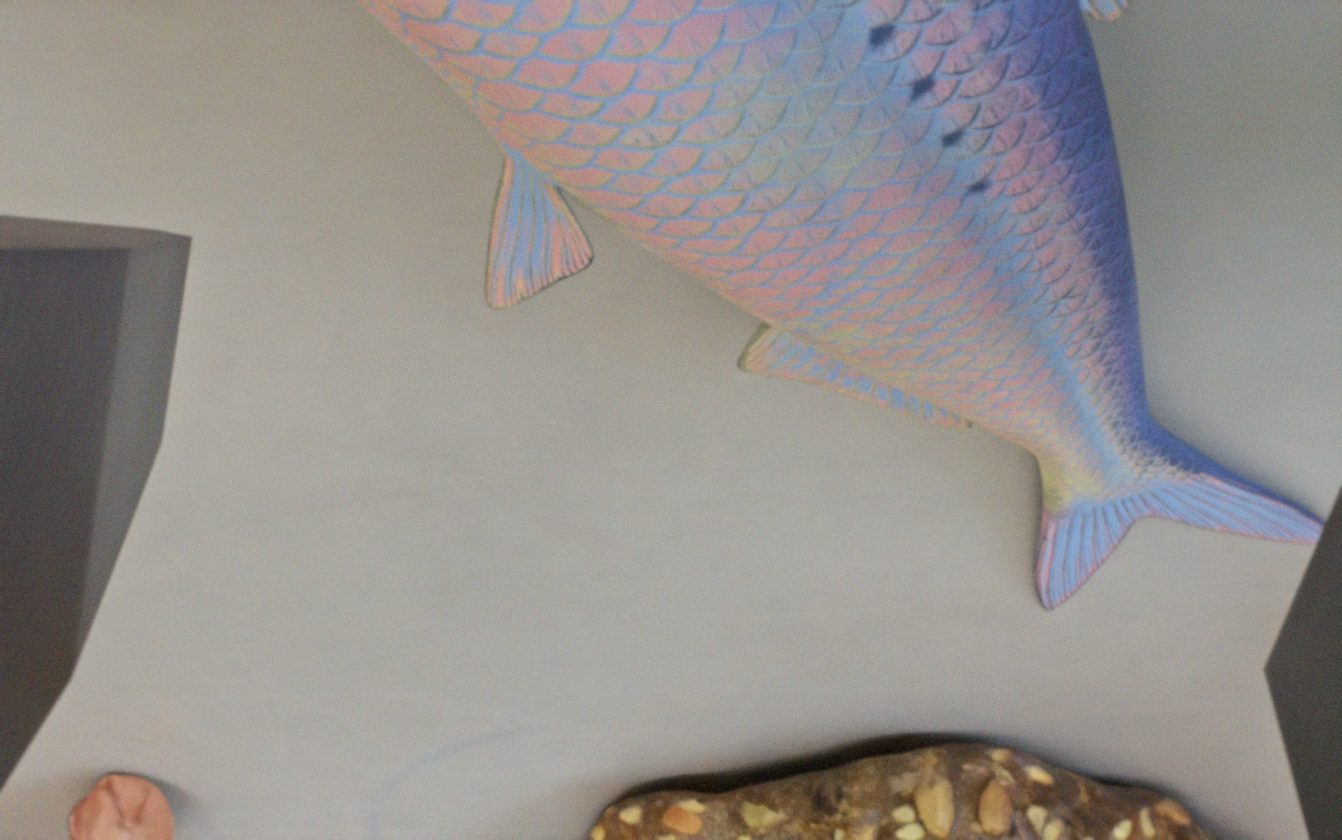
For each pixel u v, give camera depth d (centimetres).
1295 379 24.7
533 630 29.1
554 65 15.7
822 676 30.4
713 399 24.8
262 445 25.4
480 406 24.8
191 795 33.1
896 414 25.1
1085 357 22.0
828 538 27.3
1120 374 22.7
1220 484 25.7
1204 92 20.8
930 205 18.5
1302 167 21.7
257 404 24.7
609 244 22.4
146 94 20.5
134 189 21.6
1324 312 23.7
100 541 8.4
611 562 27.7
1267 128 21.2
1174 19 19.9
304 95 20.5
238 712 30.9
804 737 31.9
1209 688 30.9
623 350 24.0
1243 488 25.9
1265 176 21.8
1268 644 29.8
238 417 24.9
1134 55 20.3
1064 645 29.7
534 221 18.1
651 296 23.2
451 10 15.1
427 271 22.8
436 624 28.9
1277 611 29.1
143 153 21.2
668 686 30.5
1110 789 32.6
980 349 21.1
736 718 31.4
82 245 7.3
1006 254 19.7
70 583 8.0
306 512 26.6
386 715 31.1
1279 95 20.8
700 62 15.8
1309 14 19.9
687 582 28.2
